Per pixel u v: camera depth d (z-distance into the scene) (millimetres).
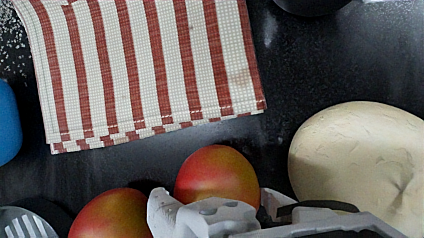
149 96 170
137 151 182
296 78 157
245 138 165
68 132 184
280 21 158
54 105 185
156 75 170
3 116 173
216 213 62
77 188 194
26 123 201
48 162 198
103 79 179
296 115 158
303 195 122
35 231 199
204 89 162
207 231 55
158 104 168
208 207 67
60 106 184
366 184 99
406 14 144
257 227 61
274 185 163
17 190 205
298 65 157
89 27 179
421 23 142
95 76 180
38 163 200
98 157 189
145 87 171
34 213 177
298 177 123
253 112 161
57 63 184
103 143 183
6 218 204
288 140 160
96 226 128
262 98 157
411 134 99
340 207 86
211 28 160
